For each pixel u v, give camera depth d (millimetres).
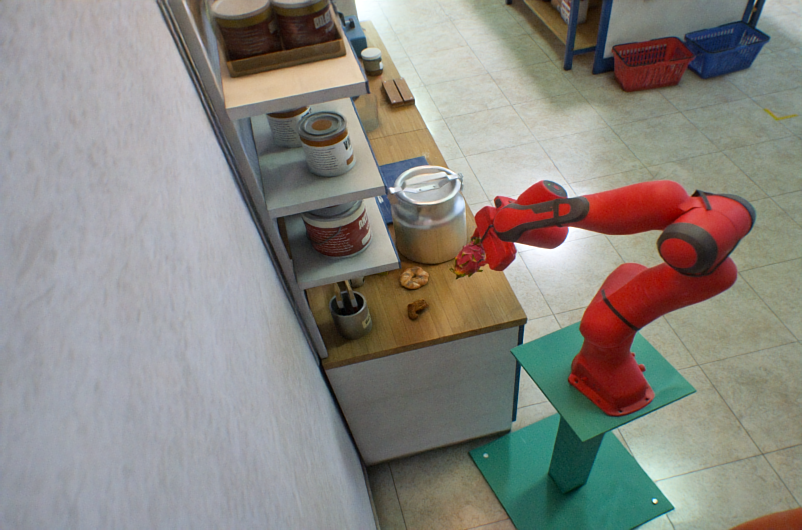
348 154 1375
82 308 395
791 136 3698
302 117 1425
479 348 1998
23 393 303
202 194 880
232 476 622
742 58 4104
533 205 1410
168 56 924
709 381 2670
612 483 2403
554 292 3073
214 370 670
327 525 1148
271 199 1359
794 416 2529
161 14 966
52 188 402
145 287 526
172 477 463
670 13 4081
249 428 754
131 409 425
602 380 1616
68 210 416
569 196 3526
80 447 343
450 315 1947
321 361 1878
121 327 449
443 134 4027
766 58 4271
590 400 1667
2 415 282
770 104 3924
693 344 2801
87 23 577
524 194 1548
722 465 2422
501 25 4919
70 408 344
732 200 1205
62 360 351
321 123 1342
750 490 2349
